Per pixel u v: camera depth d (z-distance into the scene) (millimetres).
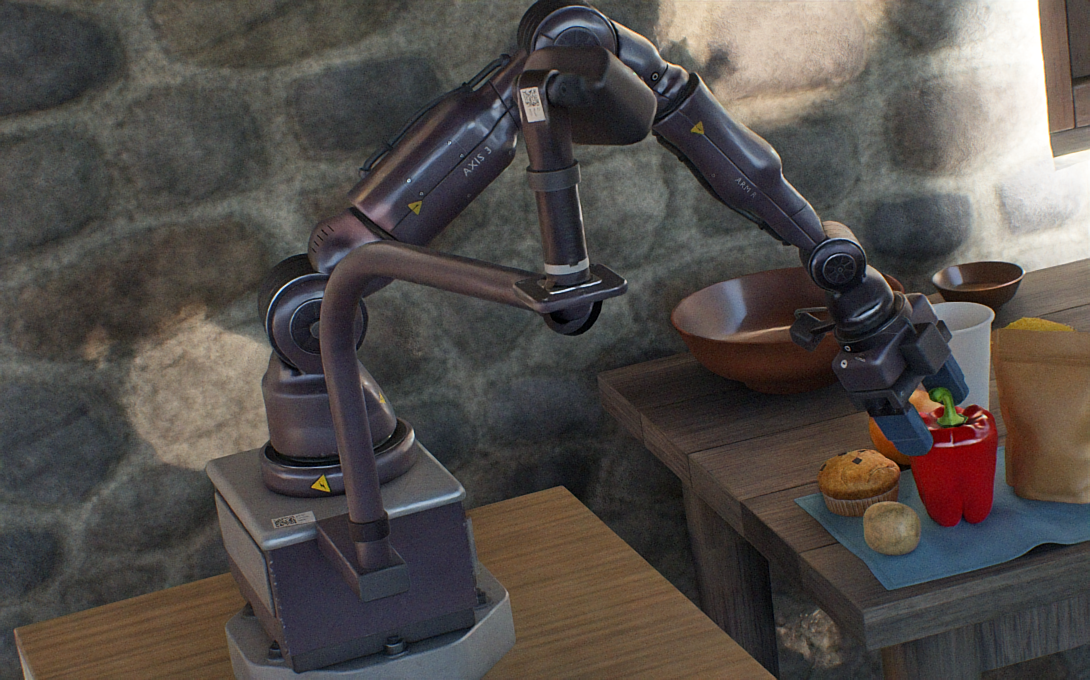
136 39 2771
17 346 2817
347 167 2872
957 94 3046
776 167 2265
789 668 3183
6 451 2841
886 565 2364
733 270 3023
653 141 2963
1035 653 2446
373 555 2071
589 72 1747
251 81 2818
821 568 2379
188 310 2854
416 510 2202
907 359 2335
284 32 2797
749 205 2278
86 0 2747
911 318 2345
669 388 2867
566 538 2529
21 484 2856
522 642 2327
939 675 2398
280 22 2792
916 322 2349
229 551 2341
